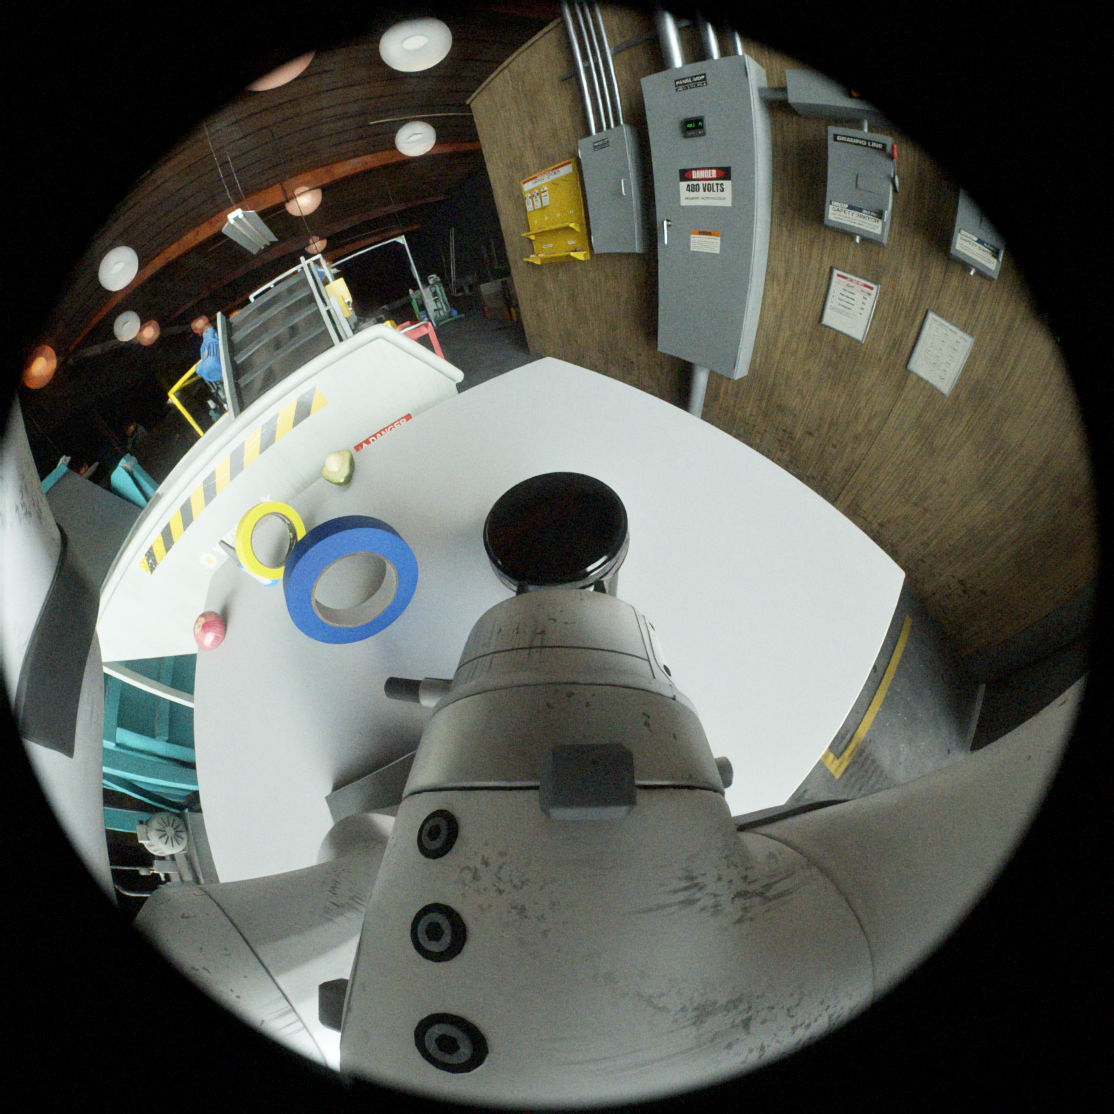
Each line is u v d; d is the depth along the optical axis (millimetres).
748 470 308
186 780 423
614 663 72
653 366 1639
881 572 199
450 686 88
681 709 52
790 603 213
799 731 154
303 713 225
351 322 2727
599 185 797
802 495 274
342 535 188
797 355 846
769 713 170
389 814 106
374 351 460
